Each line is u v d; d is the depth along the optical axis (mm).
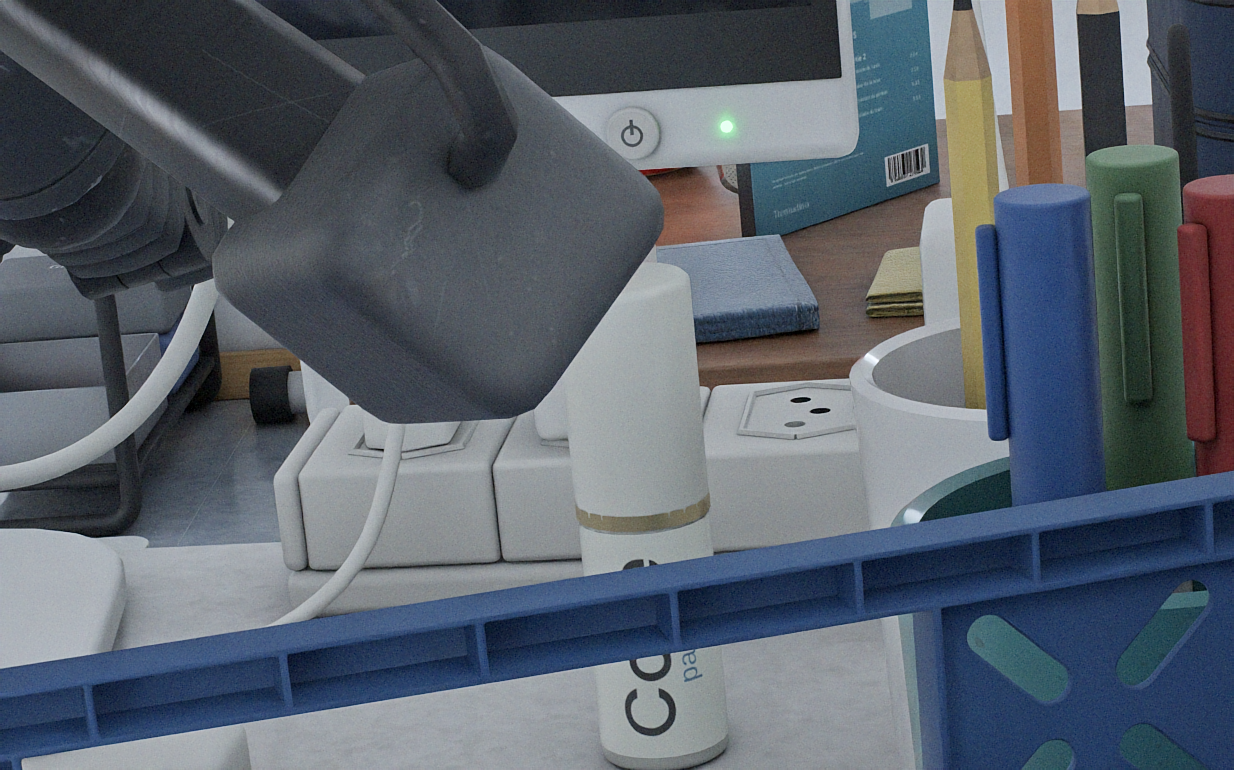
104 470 3652
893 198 1706
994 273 465
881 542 383
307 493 748
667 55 678
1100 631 392
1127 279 478
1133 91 3974
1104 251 482
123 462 3620
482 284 199
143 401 800
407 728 689
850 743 660
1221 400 461
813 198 1660
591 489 640
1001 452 572
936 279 727
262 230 208
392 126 199
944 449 577
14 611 744
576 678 708
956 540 381
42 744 364
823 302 1518
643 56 678
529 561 749
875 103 1685
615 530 639
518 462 741
